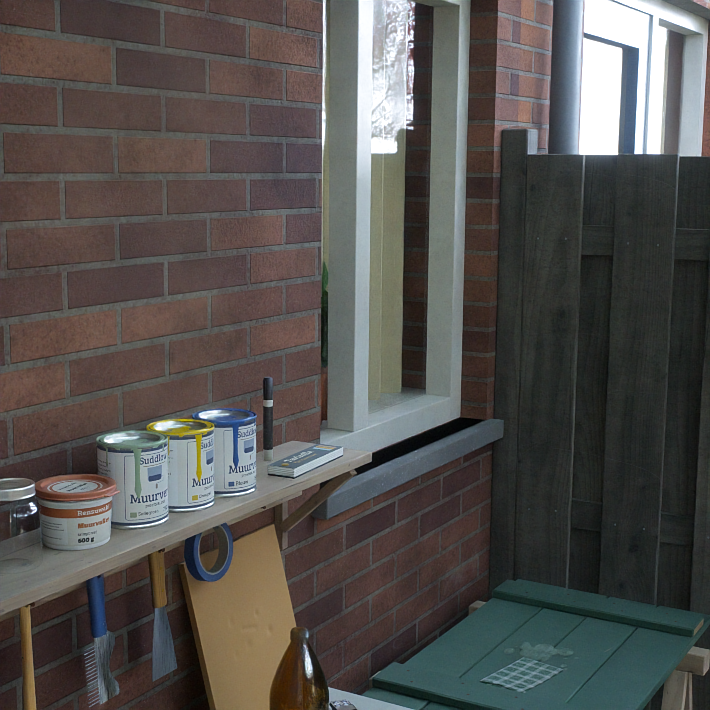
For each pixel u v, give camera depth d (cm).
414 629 274.5
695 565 281.9
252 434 185.1
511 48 292.9
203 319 196.1
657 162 274.1
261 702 206.0
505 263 295.9
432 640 283.4
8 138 156.7
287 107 211.7
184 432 174.1
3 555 155.6
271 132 208.1
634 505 287.4
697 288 276.7
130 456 165.5
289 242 216.0
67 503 156.0
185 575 195.4
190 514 174.6
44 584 145.4
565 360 291.4
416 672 239.5
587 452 295.3
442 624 287.5
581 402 294.4
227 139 197.4
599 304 288.9
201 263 194.3
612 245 283.5
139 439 172.0
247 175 203.1
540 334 293.7
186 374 193.5
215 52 192.6
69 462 171.9
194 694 203.0
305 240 220.5
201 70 190.0
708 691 284.2
